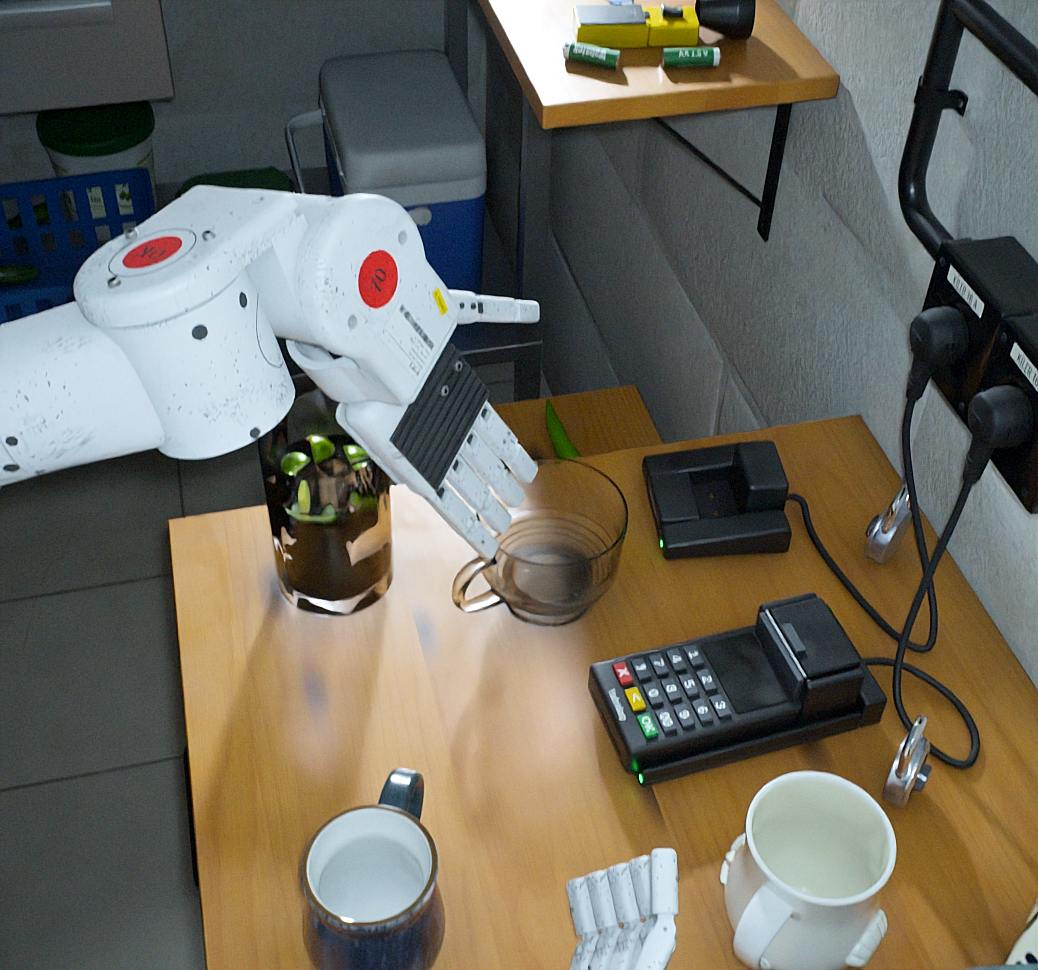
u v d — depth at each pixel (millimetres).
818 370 1281
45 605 2005
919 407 1102
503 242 2580
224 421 663
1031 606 985
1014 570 1000
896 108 1068
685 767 911
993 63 931
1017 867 879
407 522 1087
